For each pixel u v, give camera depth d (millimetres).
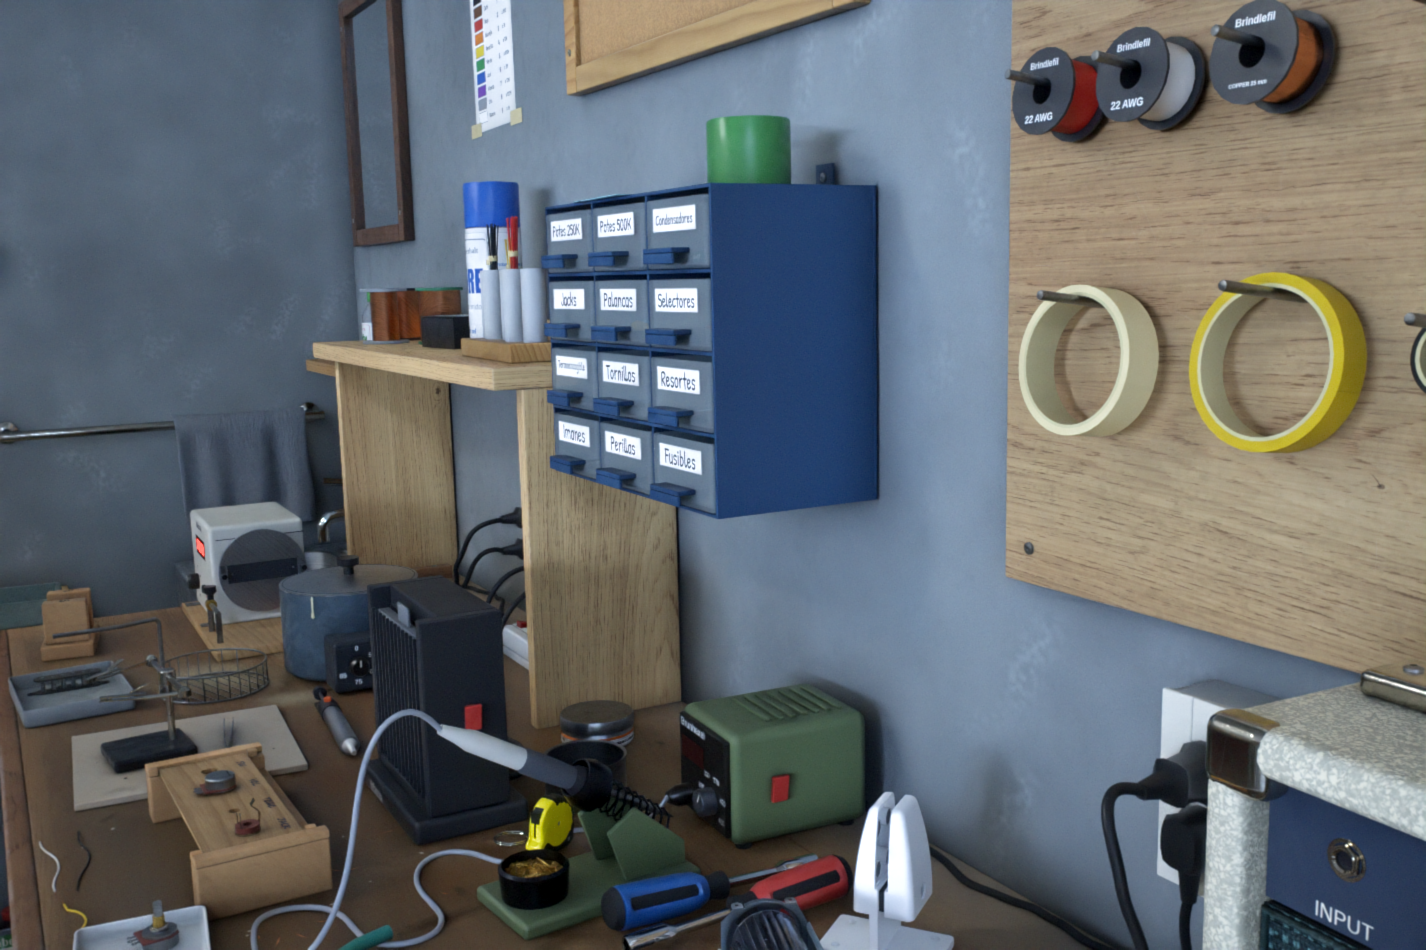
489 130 1769
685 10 1254
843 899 961
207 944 885
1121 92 738
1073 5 814
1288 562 717
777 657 1240
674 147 1322
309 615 1491
